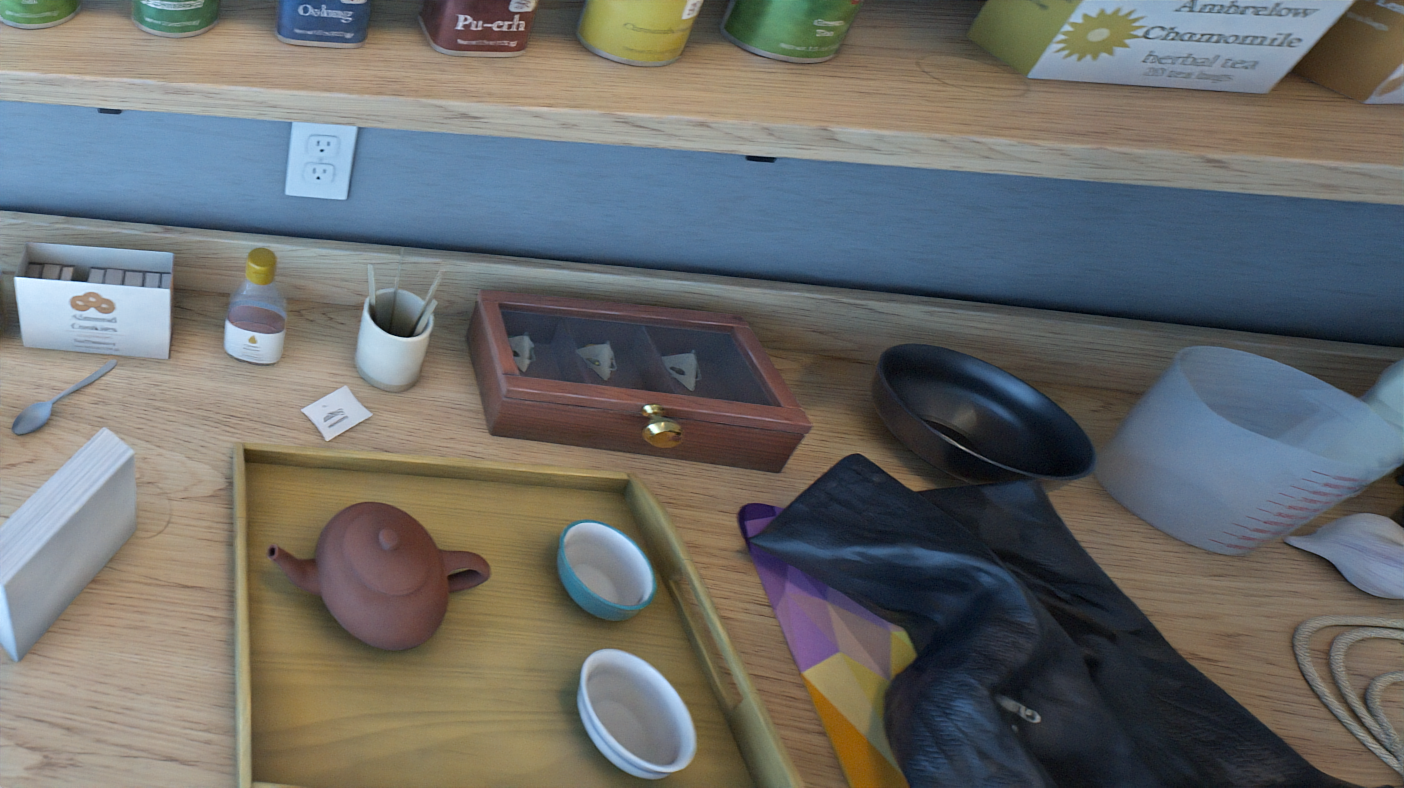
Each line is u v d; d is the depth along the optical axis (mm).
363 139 897
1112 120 575
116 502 707
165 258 916
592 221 911
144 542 754
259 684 653
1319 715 656
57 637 689
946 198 833
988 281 878
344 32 660
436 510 769
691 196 875
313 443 836
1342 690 666
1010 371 895
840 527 692
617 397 789
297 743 622
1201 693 657
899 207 846
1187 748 636
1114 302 869
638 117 588
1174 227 816
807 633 690
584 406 800
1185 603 721
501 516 764
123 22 712
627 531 752
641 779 607
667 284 901
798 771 619
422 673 659
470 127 612
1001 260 862
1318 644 697
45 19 699
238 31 696
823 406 869
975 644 601
